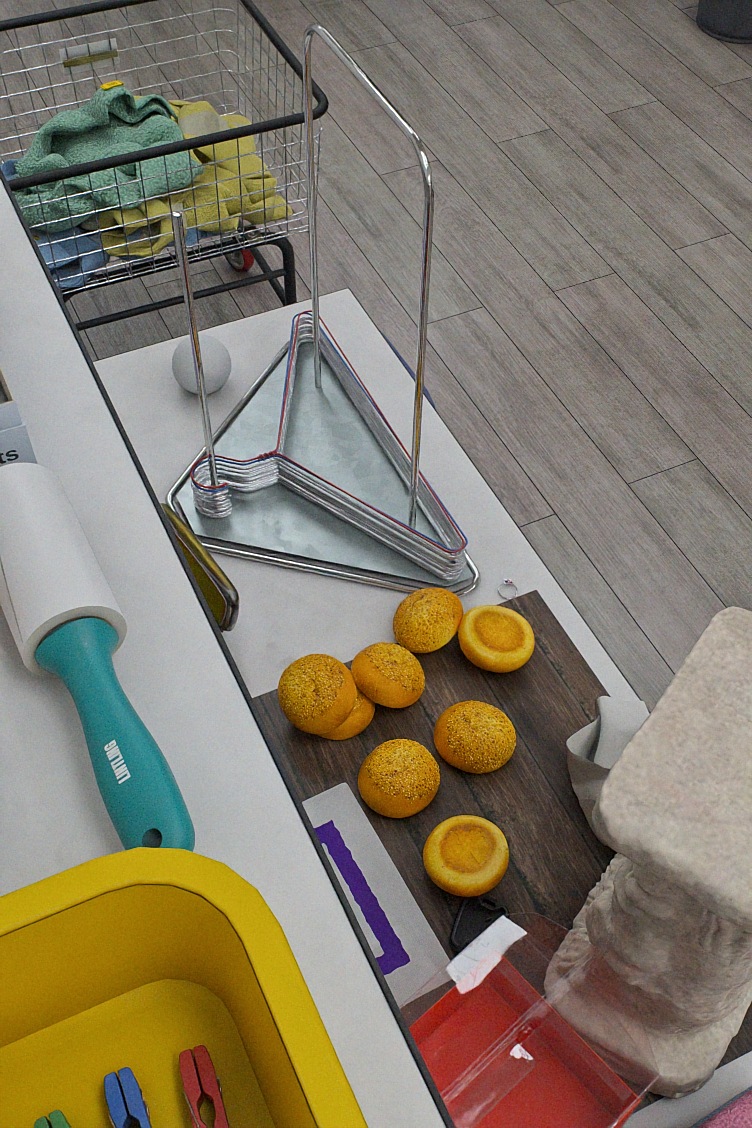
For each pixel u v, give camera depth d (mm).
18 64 3508
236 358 1454
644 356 2742
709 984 804
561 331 2794
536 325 2806
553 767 1109
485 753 1083
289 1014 397
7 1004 444
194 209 2227
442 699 1153
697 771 704
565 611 1222
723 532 2416
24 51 3554
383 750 1081
